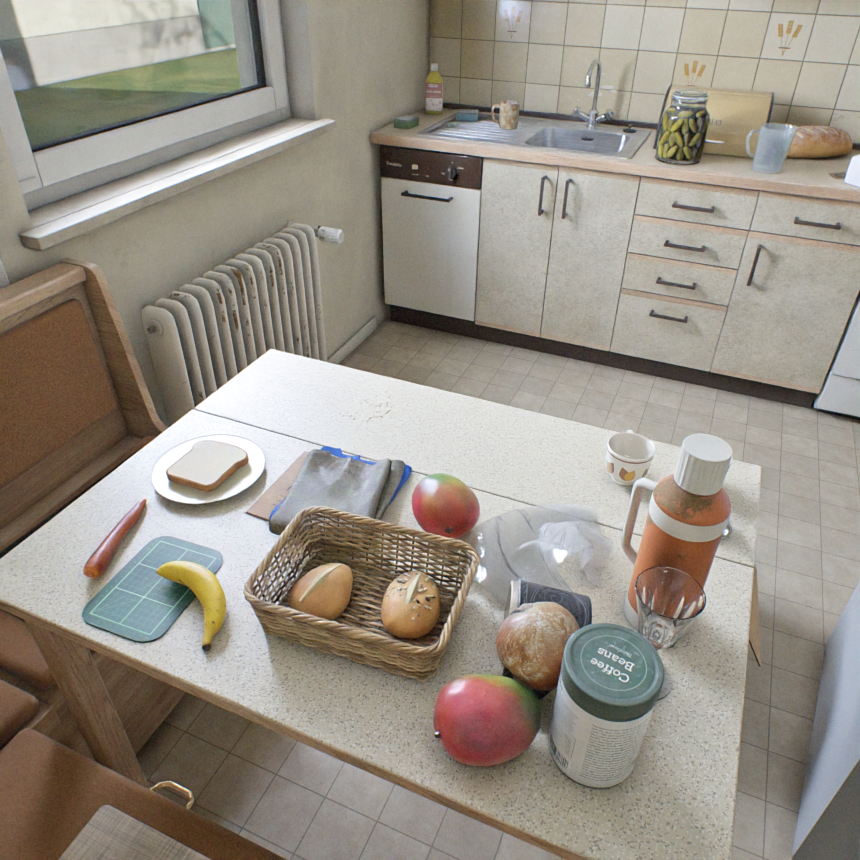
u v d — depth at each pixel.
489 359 3.055
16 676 1.243
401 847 1.424
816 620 1.907
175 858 0.976
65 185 1.703
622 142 2.833
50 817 1.020
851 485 2.378
